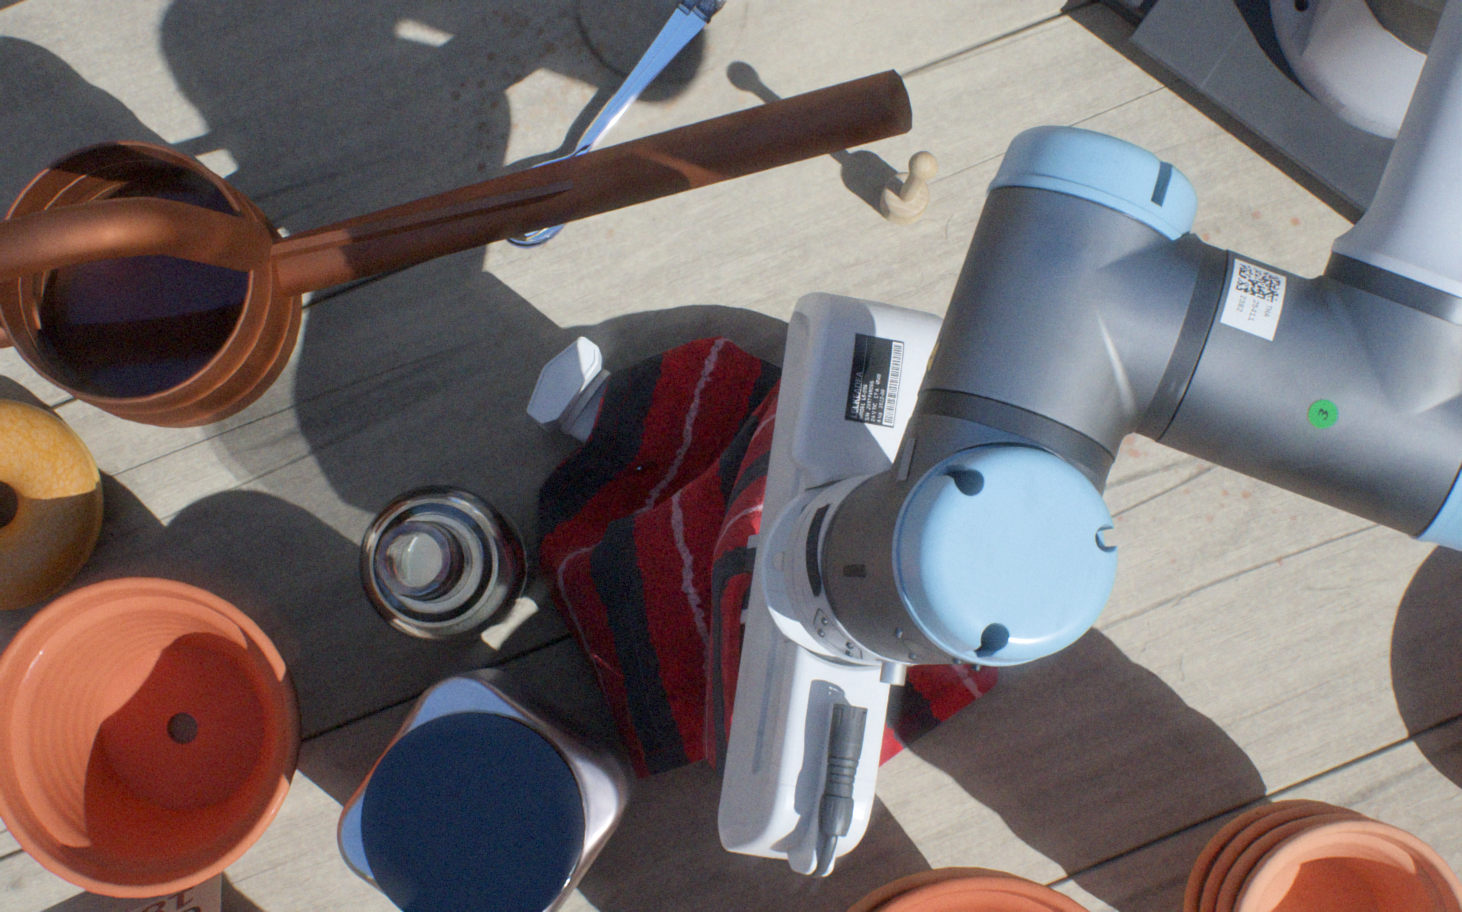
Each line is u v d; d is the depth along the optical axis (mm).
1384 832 1061
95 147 1130
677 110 1265
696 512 1186
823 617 901
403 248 1174
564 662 1250
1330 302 843
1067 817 1246
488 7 1267
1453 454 831
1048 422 826
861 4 1268
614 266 1260
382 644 1250
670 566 1184
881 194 1259
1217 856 1187
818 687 949
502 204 1145
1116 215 837
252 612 1250
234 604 1251
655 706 1184
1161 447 1256
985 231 853
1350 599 1252
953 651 818
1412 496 839
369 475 1254
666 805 1246
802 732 946
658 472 1235
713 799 1246
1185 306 833
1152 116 1265
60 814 1167
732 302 1259
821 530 897
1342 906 1128
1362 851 1093
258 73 1265
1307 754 1248
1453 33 837
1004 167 861
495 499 1254
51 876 1243
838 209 1262
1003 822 1246
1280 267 1261
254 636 1143
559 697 1249
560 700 1249
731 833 986
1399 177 843
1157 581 1253
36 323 1188
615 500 1243
